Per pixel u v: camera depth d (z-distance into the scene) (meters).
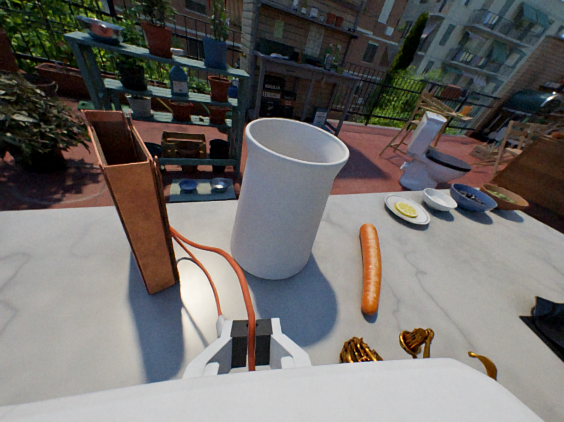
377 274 0.337
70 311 0.238
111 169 0.152
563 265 0.528
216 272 0.309
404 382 0.081
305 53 2.735
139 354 0.221
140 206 0.185
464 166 2.140
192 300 0.271
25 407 0.070
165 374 0.213
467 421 0.070
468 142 5.322
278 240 0.272
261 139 0.286
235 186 1.742
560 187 2.661
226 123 1.970
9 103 1.253
